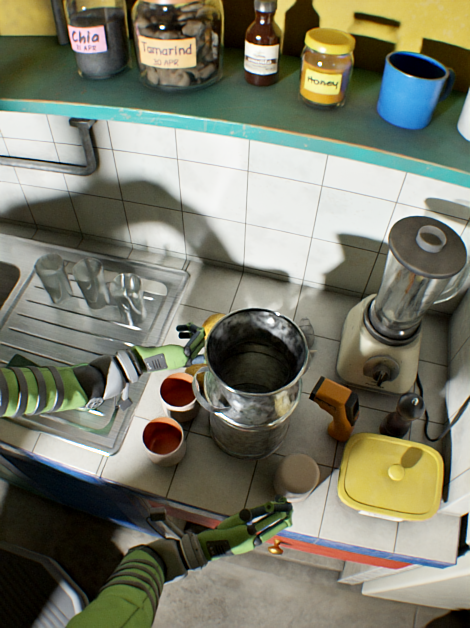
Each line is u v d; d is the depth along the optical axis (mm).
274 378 949
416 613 1497
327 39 561
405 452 878
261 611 1507
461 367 968
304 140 601
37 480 1306
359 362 967
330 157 868
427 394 1030
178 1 535
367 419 996
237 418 779
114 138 957
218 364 772
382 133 605
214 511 883
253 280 1197
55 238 1268
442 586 1006
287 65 706
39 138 1002
